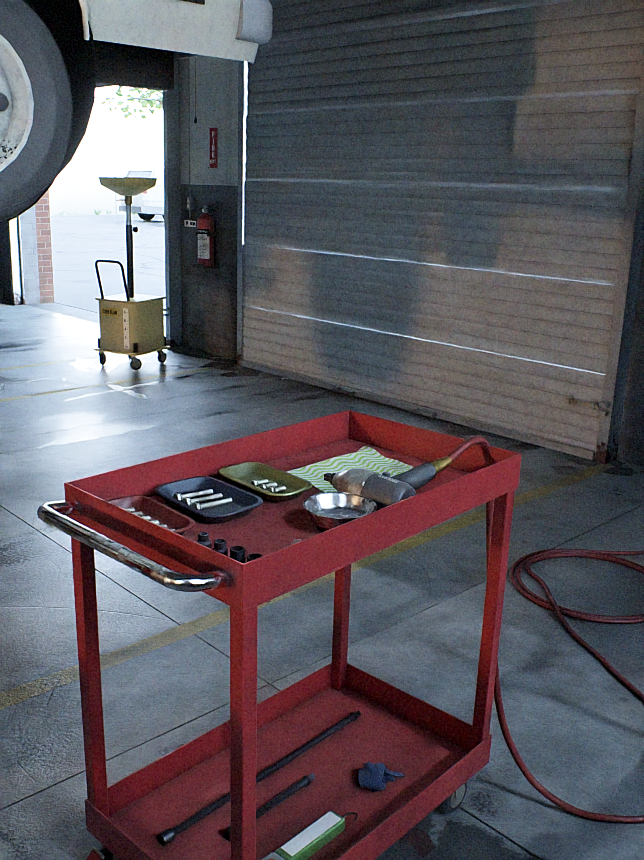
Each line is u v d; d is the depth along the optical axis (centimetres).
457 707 234.2
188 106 675.8
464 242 495.2
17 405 531.0
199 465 170.0
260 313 636.9
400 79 511.4
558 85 437.3
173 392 574.9
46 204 942.1
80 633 155.1
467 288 497.4
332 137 557.8
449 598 297.9
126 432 480.9
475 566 322.9
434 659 258.0
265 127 603.3
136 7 276.9
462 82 479.2
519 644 267.8
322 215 575.6
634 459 449.9
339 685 217.5
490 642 182.0
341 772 187.6
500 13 454.2
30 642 260.3
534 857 181.0
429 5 487.8
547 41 437.1
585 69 424.9
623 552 335.4
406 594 299.1
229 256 670.4
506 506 173.0
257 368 647.2
